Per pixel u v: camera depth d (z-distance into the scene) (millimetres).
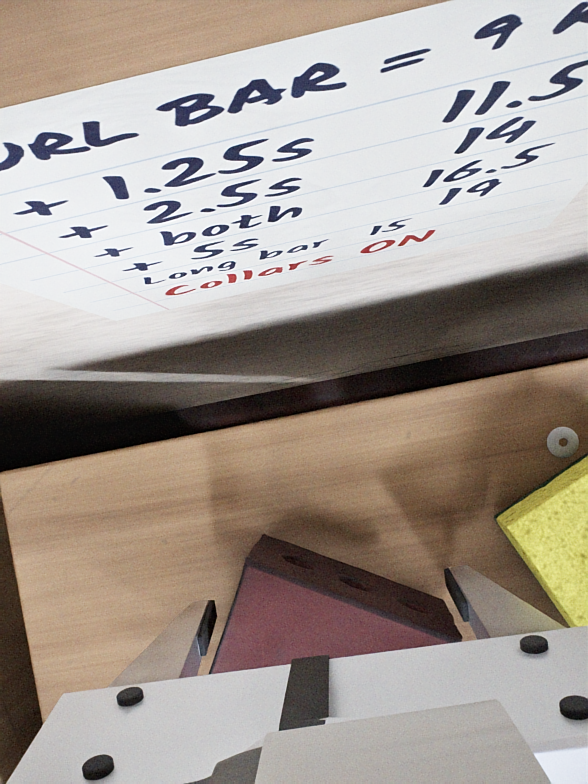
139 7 55
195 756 148
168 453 310
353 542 303
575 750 136
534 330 785
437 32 103
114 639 311
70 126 110
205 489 308
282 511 305
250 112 117
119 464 312
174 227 169
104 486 312
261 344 441
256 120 120
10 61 59
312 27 62
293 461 305
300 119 123
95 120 109
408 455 301
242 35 62
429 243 240
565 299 521
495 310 504
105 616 312
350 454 303
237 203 161
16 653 376
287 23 61
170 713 166
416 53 108
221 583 307
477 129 144
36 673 314
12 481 316
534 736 138
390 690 162
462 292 383
